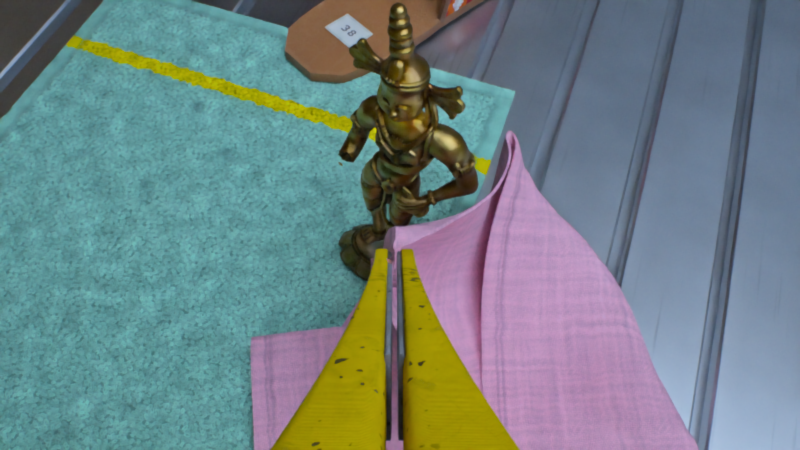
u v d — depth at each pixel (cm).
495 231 32.8
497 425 9.8
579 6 47.1
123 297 34.7
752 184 39.7
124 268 35.5
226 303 34.7
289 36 43.2
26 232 36.5
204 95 41.7
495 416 10.1
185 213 37.3
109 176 38.5
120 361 33.0
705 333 36.2
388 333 13.3
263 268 35.7
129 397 32.1
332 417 9.9
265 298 34.9
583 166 40.1
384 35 43.6
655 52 45.0
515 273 33.6
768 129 41.9
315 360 32.2
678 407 32.9
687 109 42.5
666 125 41.8
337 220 37.3
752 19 48.6
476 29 45.7
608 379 31.3
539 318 33.6
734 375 33.8
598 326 32.9
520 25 46.0
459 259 33.7
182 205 37.6
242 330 34.0
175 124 40.5
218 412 31.9
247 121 40.7
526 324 33.5
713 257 37.2
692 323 35.2
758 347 34.6
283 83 42.3
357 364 11.7
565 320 33.4
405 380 11.5
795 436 32.3
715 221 38.4
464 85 42.5
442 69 43.8
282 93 41.9
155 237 36.5
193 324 34.1
